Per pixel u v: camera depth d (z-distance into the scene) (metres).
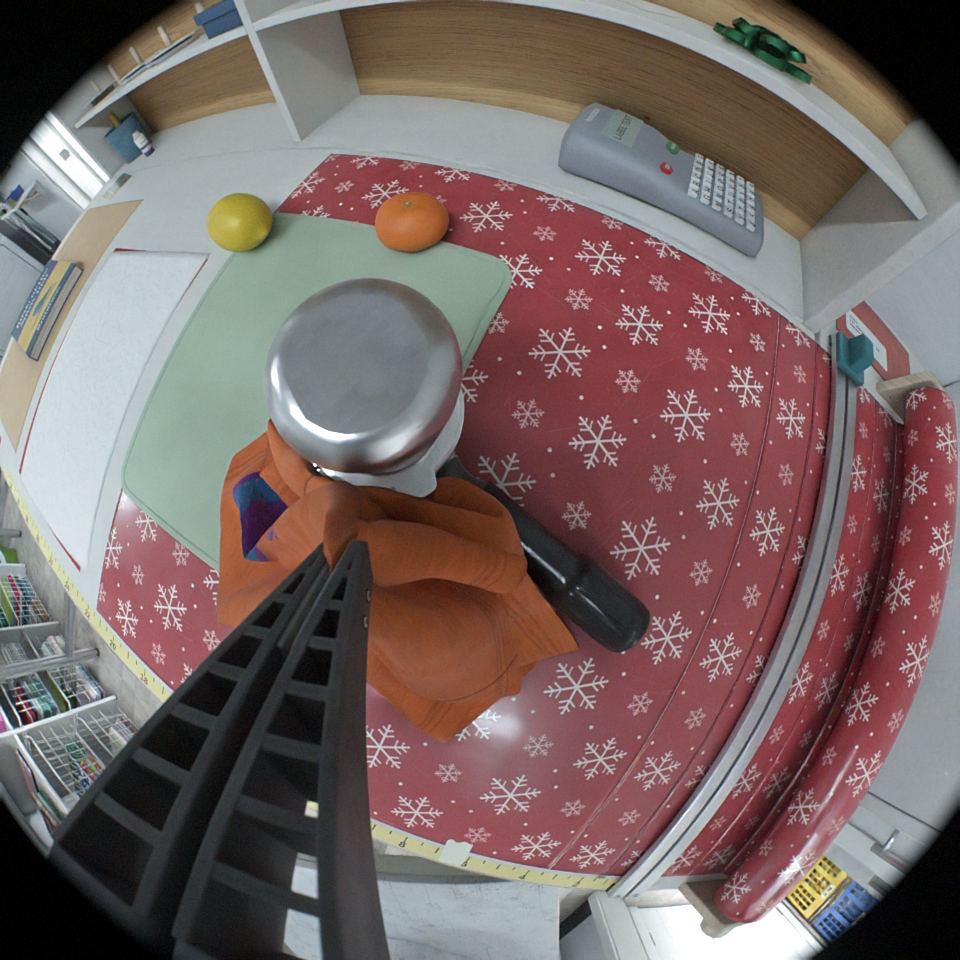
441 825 0.206
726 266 0.258
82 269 0.272
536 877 0.198
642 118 0.237
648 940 0.651
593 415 0.241
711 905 0.147
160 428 0.240
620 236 0.259
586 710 0.218
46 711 0.606
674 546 0.231
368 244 0.257
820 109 0.077
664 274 0.255
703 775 0.209
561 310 0.250
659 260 0.257
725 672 0.220
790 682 0.205
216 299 0.253
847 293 0.188
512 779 0.212
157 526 0.232
